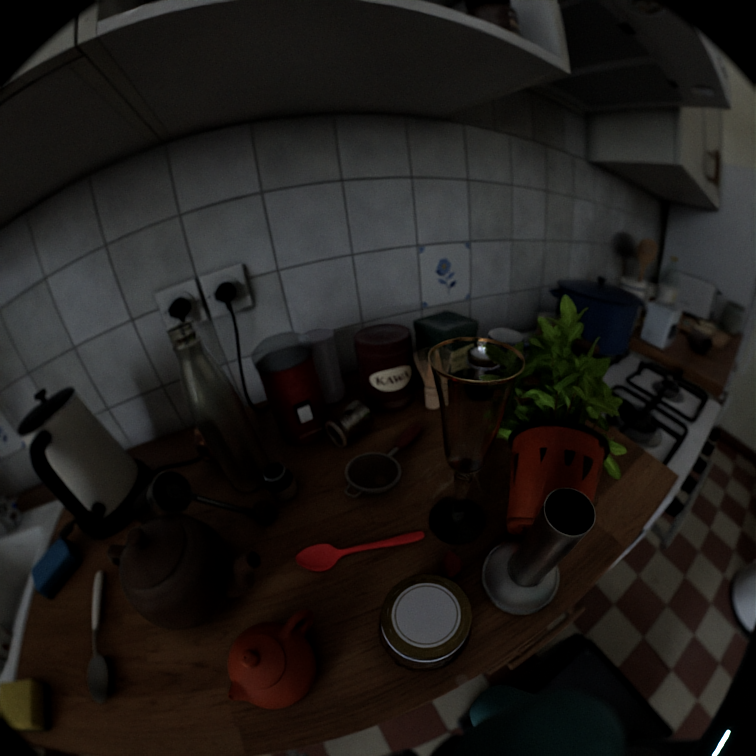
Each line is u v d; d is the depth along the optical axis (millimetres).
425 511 343
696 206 679
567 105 464
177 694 157
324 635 227
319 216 459
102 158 219
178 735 121
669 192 645
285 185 405
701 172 392
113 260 336
